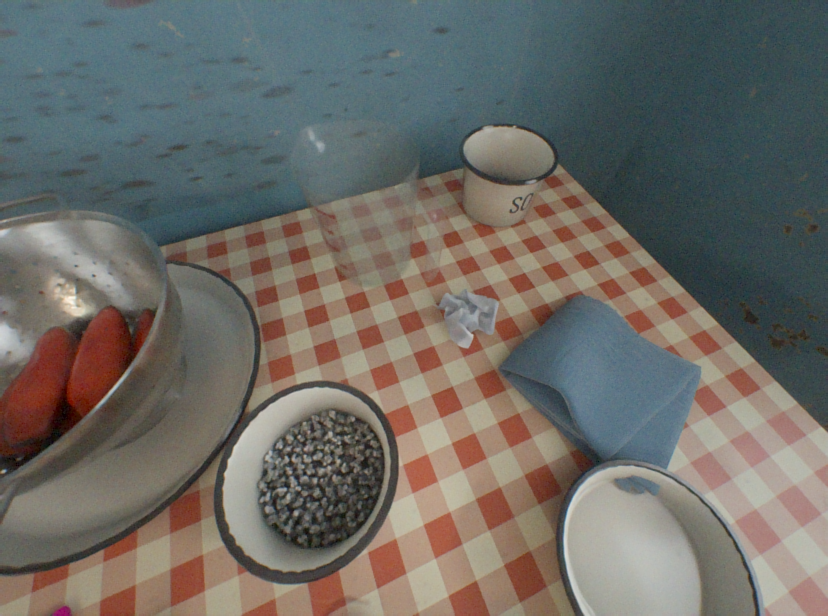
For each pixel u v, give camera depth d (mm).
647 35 504
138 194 409
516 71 470
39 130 326
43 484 212
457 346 359
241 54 339
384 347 358
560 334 326
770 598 251
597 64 512
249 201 474
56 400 263
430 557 263
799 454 305
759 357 616
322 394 251
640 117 648
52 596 249
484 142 440
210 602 248
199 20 307
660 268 418
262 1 313
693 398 313
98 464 291
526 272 413
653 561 258
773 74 479
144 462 293
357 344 359
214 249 429
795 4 438
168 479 286
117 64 310
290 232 445
